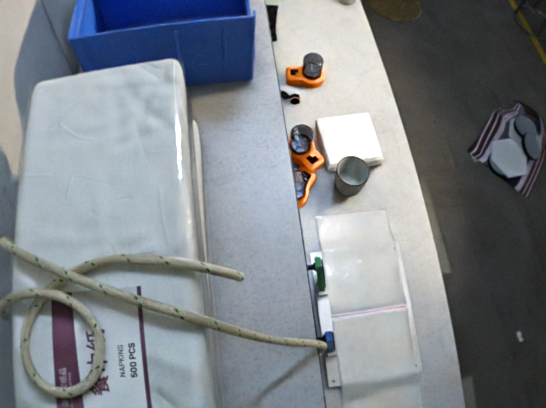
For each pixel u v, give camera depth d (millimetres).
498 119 2282
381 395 1014
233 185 559
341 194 1238
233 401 452
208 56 569
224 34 533
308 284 509
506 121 2279
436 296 1121
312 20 1522
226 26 523
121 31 504
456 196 2086
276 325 489
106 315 320
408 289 1129
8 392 413
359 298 1105
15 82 513
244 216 542
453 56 2480
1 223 463
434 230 2010
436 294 1123
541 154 2199
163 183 367
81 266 327
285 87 1387
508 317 1834
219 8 669
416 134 2228
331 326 1075
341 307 1095
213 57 572
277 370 468
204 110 605
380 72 1428
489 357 1759
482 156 2177
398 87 2354
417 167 2147
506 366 1738
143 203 359
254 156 576
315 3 1563
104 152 378
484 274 1922
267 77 631
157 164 374
